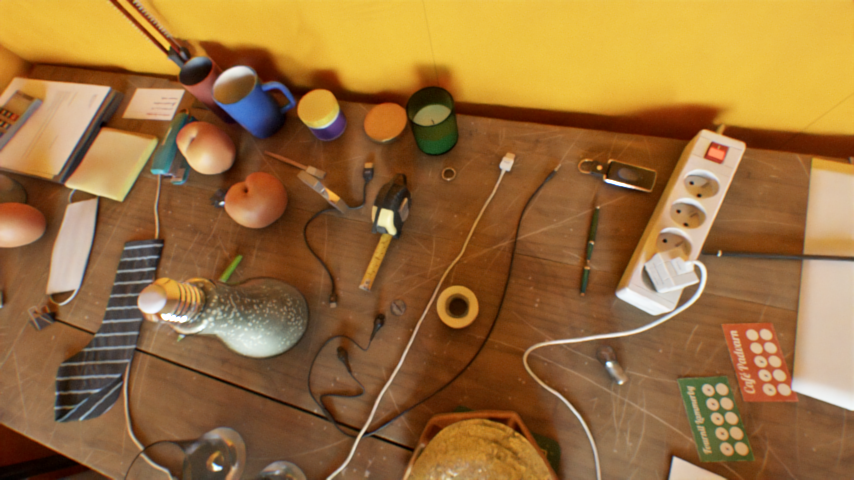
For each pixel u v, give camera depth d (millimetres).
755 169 481
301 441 466
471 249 512
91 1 602
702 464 387
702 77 456
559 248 491
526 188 529
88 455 509
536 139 553
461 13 453
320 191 538
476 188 543
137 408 519
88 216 648
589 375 434
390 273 521
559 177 525
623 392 422
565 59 480
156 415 511
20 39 773
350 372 472
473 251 510
